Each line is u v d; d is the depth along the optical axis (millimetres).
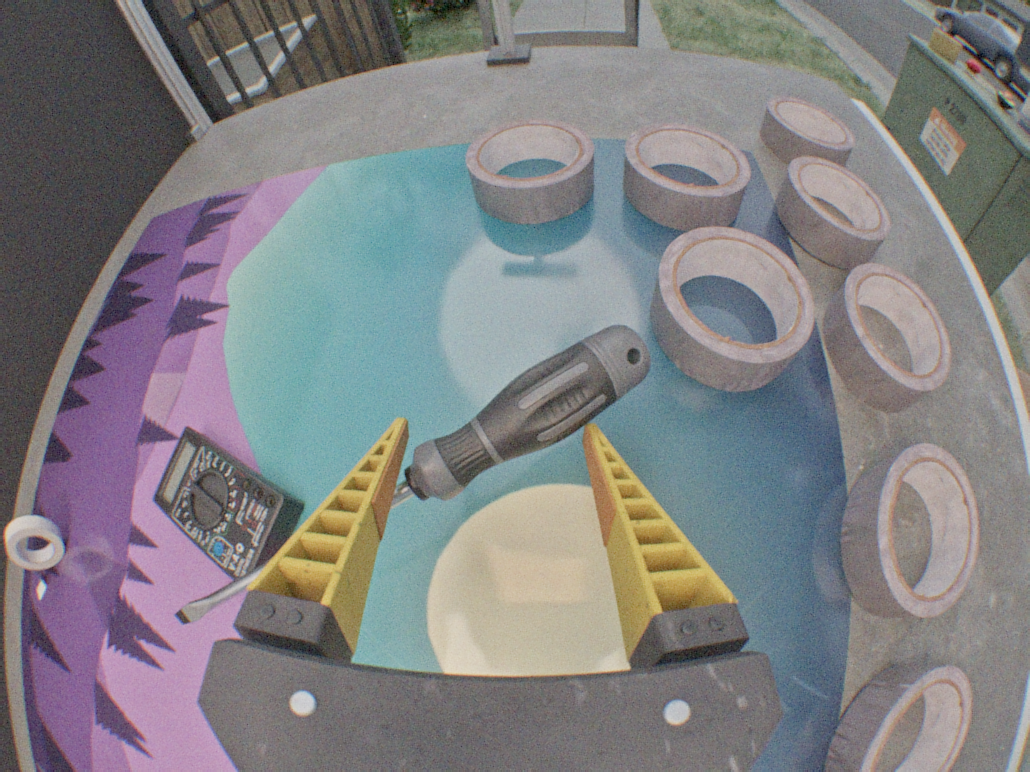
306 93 571
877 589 155
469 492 244
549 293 297
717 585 103
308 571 105
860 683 154
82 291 433
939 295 254
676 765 54
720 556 207
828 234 260
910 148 799
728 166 303
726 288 281
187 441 260
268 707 59
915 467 180
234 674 64
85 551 254
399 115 459
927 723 116
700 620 93
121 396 327
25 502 296
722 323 269
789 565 196
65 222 372
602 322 282
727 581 200
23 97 208
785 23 2475
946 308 248
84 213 406
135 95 431
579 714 66
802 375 244
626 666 189
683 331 229
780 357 212
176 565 242
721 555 207
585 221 324
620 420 251
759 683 68
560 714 66
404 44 1951
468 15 2882
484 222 338
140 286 404
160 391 318
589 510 230
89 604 229
